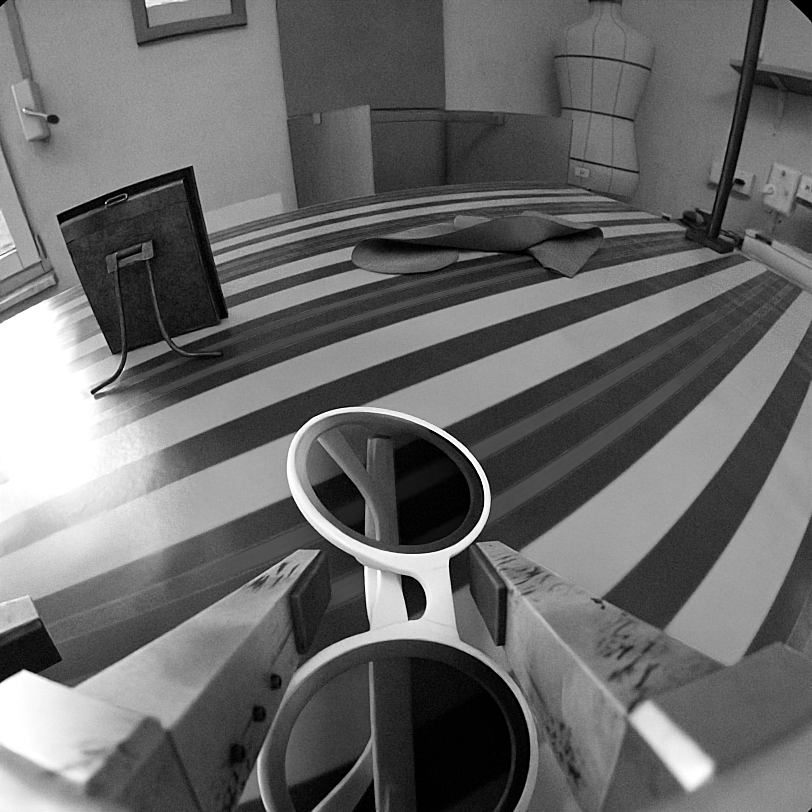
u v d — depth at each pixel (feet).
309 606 0.243
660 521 0.380
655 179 3.553
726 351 0.639
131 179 2.338
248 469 0.466
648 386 0.558
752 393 0.538
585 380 0.571
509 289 0.804
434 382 0.576
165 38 1.724
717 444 0.457
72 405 0.580
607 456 0.458
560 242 1.045
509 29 2.814
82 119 1.799
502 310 0.733
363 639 0.245
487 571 0.256
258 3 1.862
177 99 2.121
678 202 3.435
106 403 0.577
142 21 1.513
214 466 0.470
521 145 2.637
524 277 0.854
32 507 0.407
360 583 0.358
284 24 2.020
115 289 0.605
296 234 1.172
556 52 2.734
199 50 1.933
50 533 0.379
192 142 2.425
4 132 1.565
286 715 0.198
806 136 1.773
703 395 0.538
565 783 0.203
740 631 0.265
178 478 0.455
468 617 0.327
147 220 0.550
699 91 2.460
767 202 2.035
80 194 2.153
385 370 0.601
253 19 1.944
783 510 0.358
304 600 0.233
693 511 0.383
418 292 0.796
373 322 0.709
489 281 0.834
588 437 0.484
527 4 2.641
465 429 0.505
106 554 0.367
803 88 1.462
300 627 0.222
